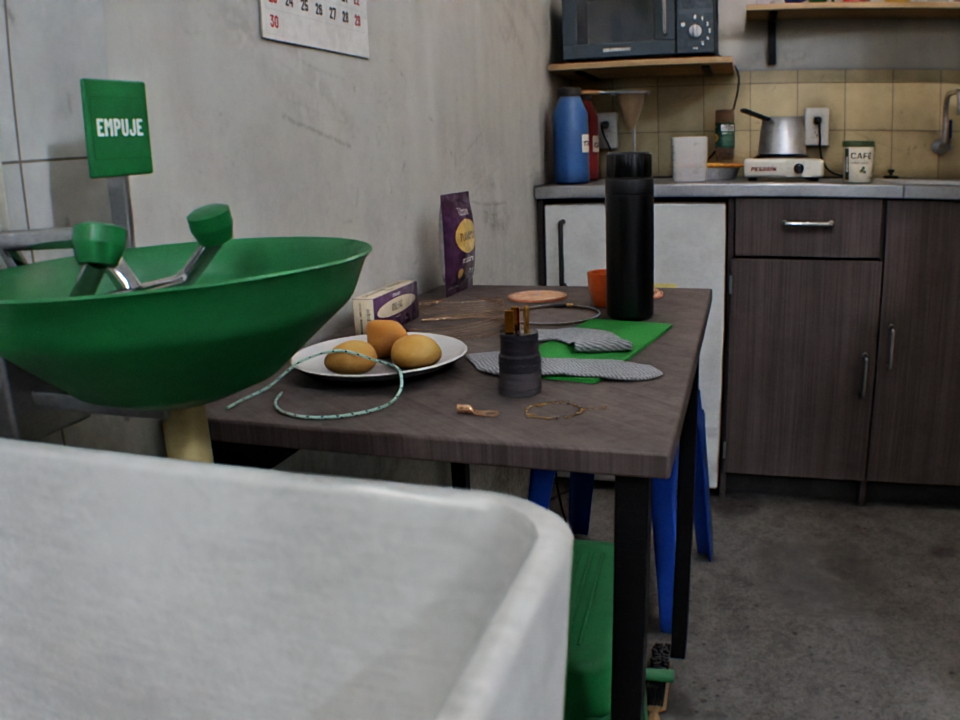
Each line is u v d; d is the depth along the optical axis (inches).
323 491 10.71
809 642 61.77
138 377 17.00
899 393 80.43
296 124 40.83
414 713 11.02
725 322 93.59
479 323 46.54
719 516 85.34
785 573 72.69
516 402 31.51
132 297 15.15
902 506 84.37
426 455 28.32
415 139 55.72
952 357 77.78
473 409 30.24
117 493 11.91
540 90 88.27
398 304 46.10
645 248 44.21
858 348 80.67
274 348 18.48
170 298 15.51
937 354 78.21
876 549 75.62
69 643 13.13
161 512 11.69
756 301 82.83
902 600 66.34
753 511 85.98
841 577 71.12
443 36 59.81
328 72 43.64
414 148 55.63
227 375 18.25
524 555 9.69
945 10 82.27
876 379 80.85
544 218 88.72
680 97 99.60
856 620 64.13
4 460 12.64
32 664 13.65
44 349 15.82
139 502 11.80
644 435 27.23
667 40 85.95
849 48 91.95
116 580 12.35
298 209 41.52
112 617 12.59
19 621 13.48
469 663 6.78
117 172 24.64
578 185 85.24
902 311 78.32
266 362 18.94
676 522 63.15
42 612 13.19
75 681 13.33
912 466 81.80
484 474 73.99
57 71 25.27
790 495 89.18
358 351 35.33
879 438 82.23
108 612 12.59
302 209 41.90
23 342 15.81
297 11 39.85
